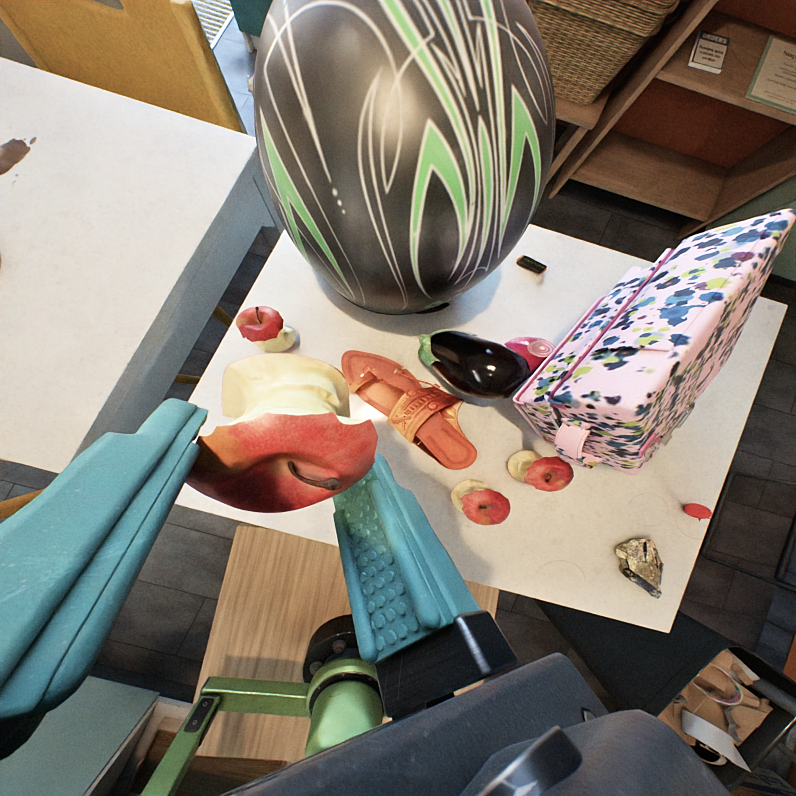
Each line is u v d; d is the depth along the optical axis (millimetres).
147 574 1041
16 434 354
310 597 522
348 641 478
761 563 1183
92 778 708
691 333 191
